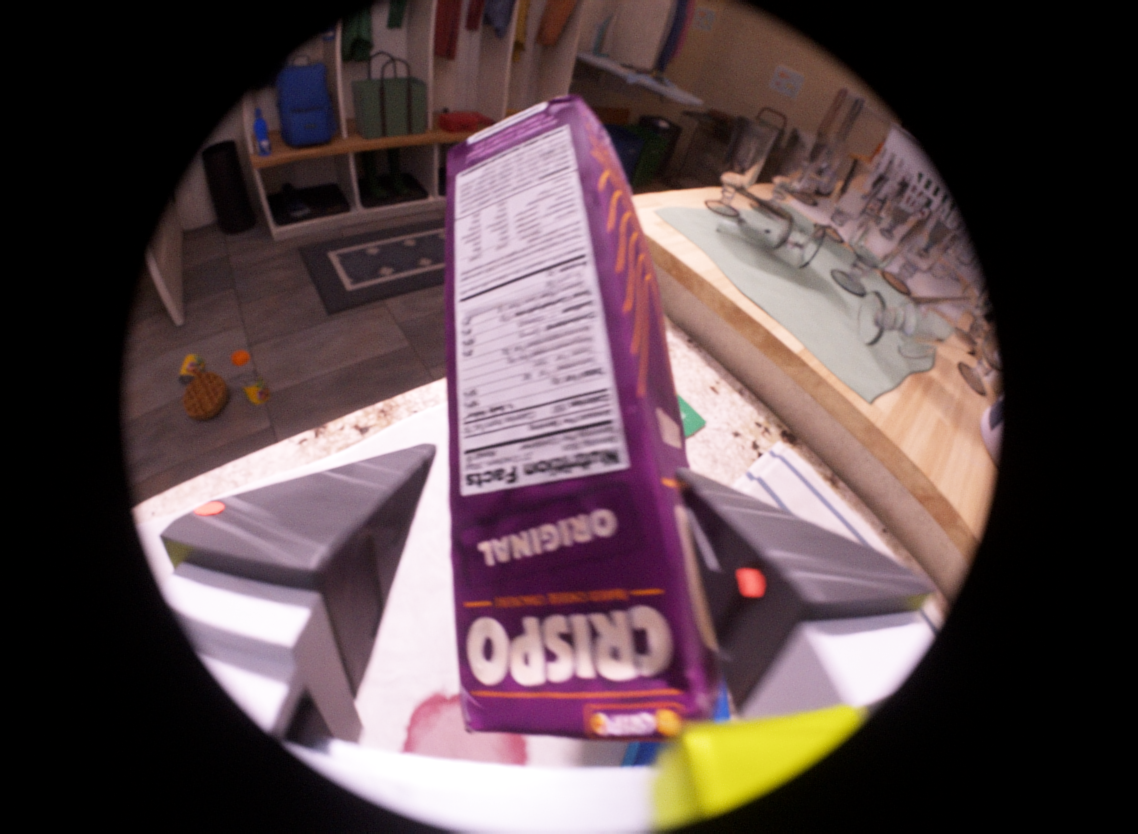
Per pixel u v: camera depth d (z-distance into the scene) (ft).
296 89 4.810
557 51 7.336
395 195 7.376
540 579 0.315
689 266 1.647
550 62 7.613
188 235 5.949
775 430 1.504
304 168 6.724
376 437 1.145
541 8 6.877
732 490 0.308
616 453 0.312
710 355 1.757
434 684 0.802
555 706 0.276
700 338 1.765
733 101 10.240
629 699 0.261
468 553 0.341
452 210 0.473
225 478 0.969
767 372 1.558
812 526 0.245
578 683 0.279
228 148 5.101
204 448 3.849
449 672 0.824
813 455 1.464
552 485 0.326
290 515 0.182
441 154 8.228
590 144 0.422
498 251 0.422
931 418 1.373
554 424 0.340
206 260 5.635
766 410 1.565
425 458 0.309
